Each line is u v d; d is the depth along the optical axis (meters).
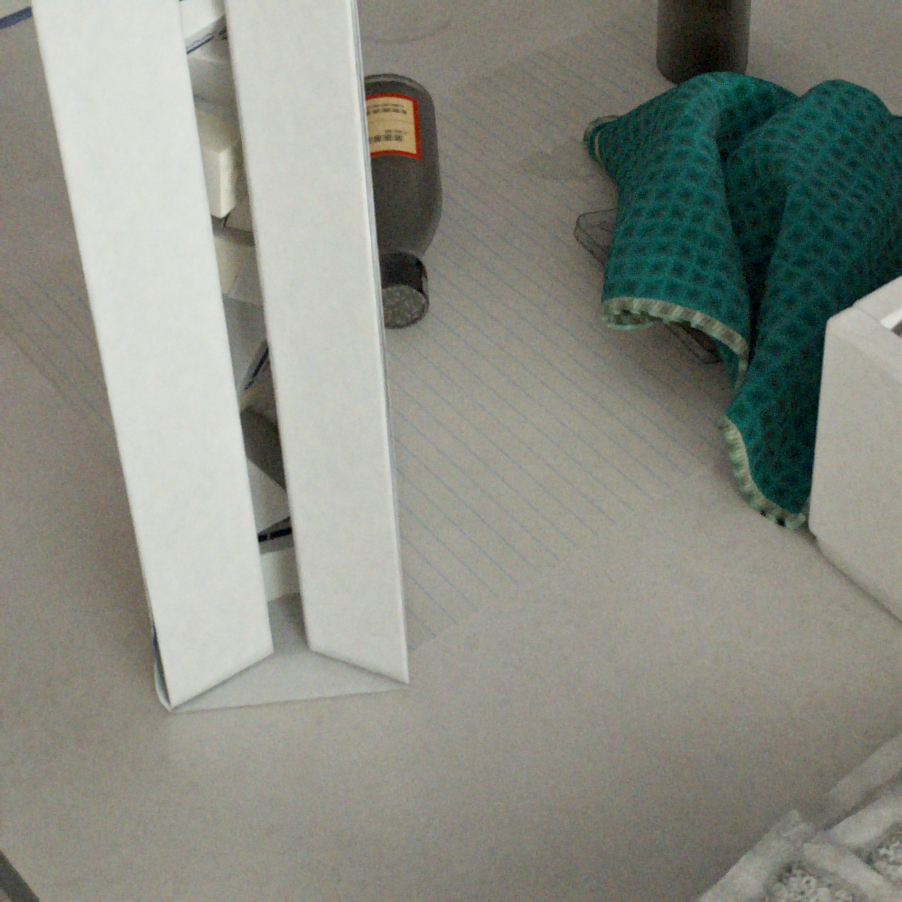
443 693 0.506
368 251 0.422
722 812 0.474
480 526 0.555
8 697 0.507
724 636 0.520
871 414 0.495
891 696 0.502
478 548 0.548
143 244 0.423
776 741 0.491
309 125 0.409
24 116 0.740
